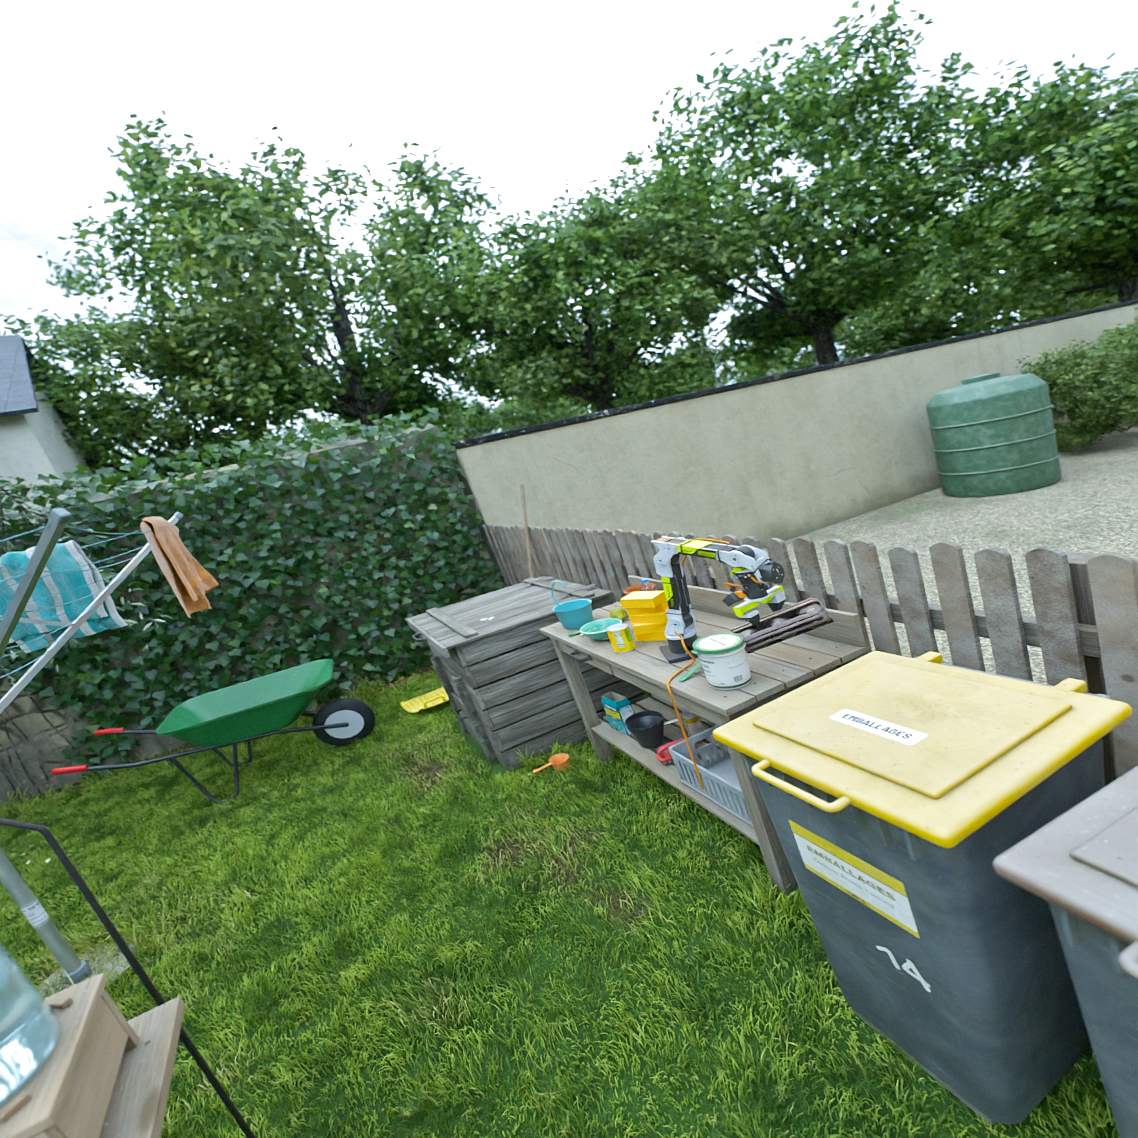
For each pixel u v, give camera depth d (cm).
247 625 419.3
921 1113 118.1
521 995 162.9
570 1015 155.4
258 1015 176.6
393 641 471.5
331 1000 177.2
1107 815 81.5
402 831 252.1
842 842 110.1
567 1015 153.4
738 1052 137.1
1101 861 73.5
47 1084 75.7
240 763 363.2
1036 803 98.5
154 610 399.3
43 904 263.0
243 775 349.7
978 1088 110.7
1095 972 75.4
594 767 271.4
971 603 149.9
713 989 153.5
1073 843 78.3
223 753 390.9
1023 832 97.9
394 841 249.8
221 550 418.4
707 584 244.1
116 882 263.5
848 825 106.1
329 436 450.4
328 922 210.5
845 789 99.1
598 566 326.9
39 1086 75.7
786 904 169.3
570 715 292.1
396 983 175.8
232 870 253.3
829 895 122.9
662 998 153.3
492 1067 144.1
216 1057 165.2
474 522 484.5
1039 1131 111.4
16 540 373.7
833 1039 133.4
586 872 206.0
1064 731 100.9
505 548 457.4
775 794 122.0
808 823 116.7
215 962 201.9
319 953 196.9
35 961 214.8
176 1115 152.0
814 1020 140.3
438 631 292.5
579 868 208.7
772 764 112.7
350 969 185.5
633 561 292.7
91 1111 79.7
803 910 169.2
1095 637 129.4
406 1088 145.2
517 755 282.8
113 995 198.7
